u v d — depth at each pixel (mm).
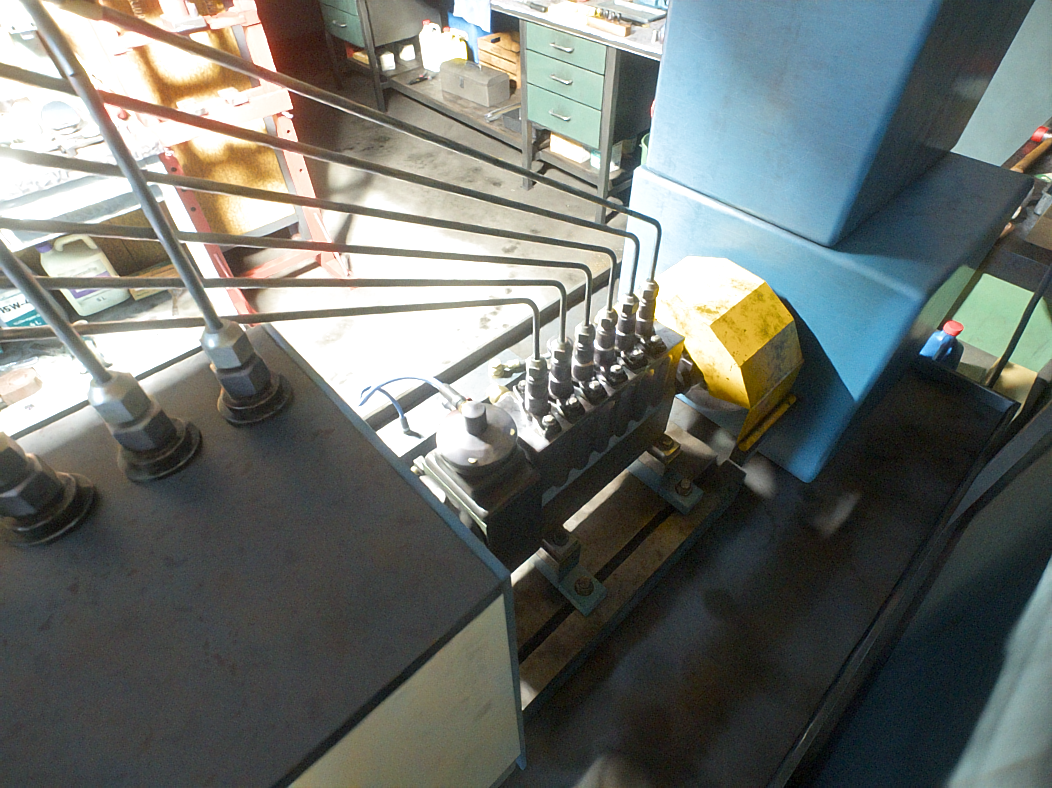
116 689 212
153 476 272
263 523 259
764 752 687
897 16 540
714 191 783
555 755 687
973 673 871
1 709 208
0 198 1506
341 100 307
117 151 206
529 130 3034
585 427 609
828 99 620
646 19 2409
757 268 796
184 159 2329
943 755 770
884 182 707
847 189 654
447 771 349
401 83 3863
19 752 199
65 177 1577
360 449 287
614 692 733
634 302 611
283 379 316
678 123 770
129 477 274
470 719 322
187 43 251
